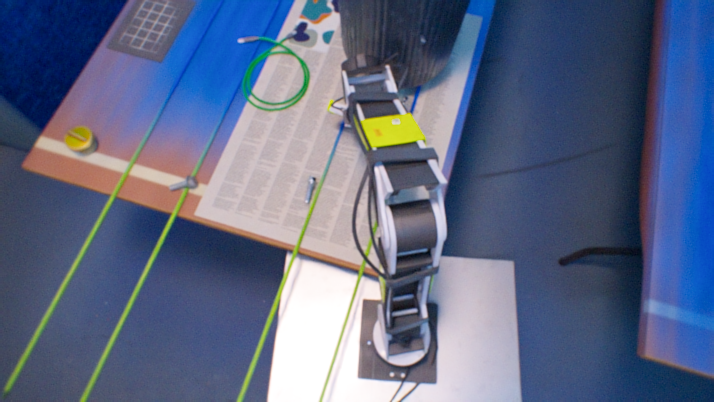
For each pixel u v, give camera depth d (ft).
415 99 3.205
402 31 2.558
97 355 4.930
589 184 5.788
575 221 5.602
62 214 5.505
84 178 2.964
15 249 5.337
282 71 3.298
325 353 2.794
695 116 3.230
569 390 4.896
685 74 3.361
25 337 4.982
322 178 2.970
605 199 5.717
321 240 2.843
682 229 2.917
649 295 2.763
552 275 5.350
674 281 2.793
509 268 3.010
